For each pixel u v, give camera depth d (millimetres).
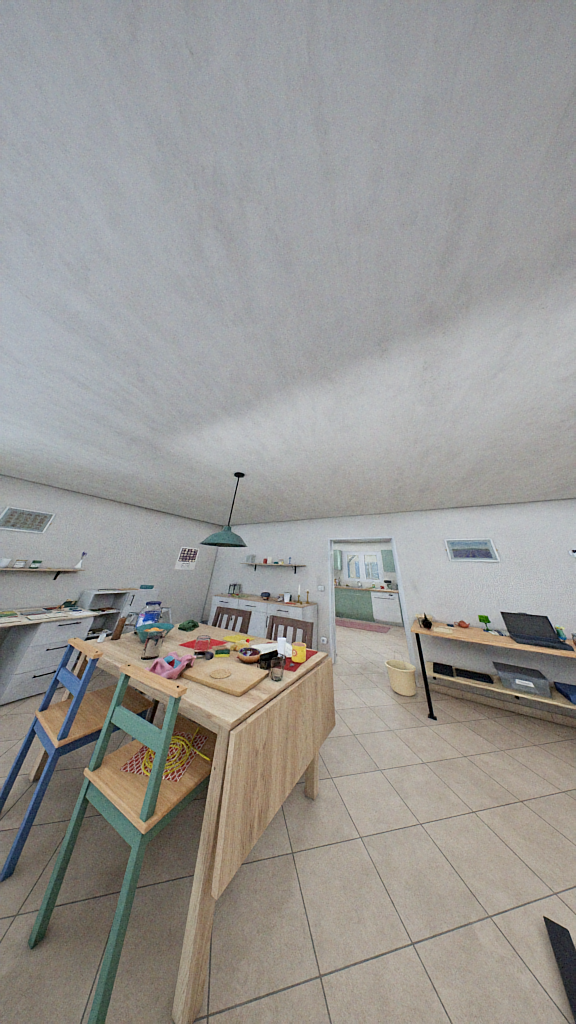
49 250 649
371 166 492
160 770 743
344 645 3510
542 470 1824
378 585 5947
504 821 1071
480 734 1656
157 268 678
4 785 1033
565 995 628
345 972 649
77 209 570
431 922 750
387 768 1333
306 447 1635
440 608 2521
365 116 438
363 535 3332
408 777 1281
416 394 1110
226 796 690
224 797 692
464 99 419
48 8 363
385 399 1150
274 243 615
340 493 2573
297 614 2819
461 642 2315
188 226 591
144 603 3056
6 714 1648
